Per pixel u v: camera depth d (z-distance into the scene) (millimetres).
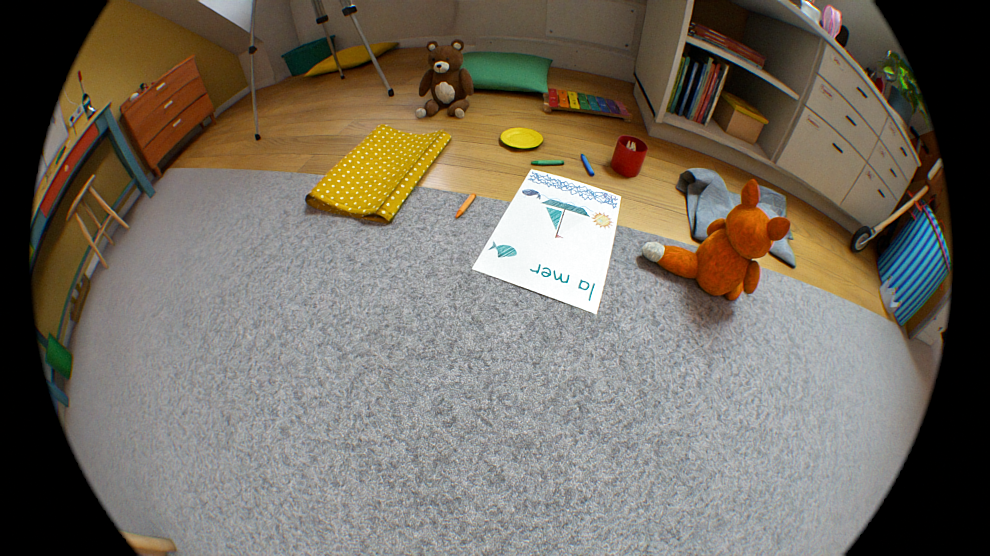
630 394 329
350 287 440
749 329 364
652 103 684
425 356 372
